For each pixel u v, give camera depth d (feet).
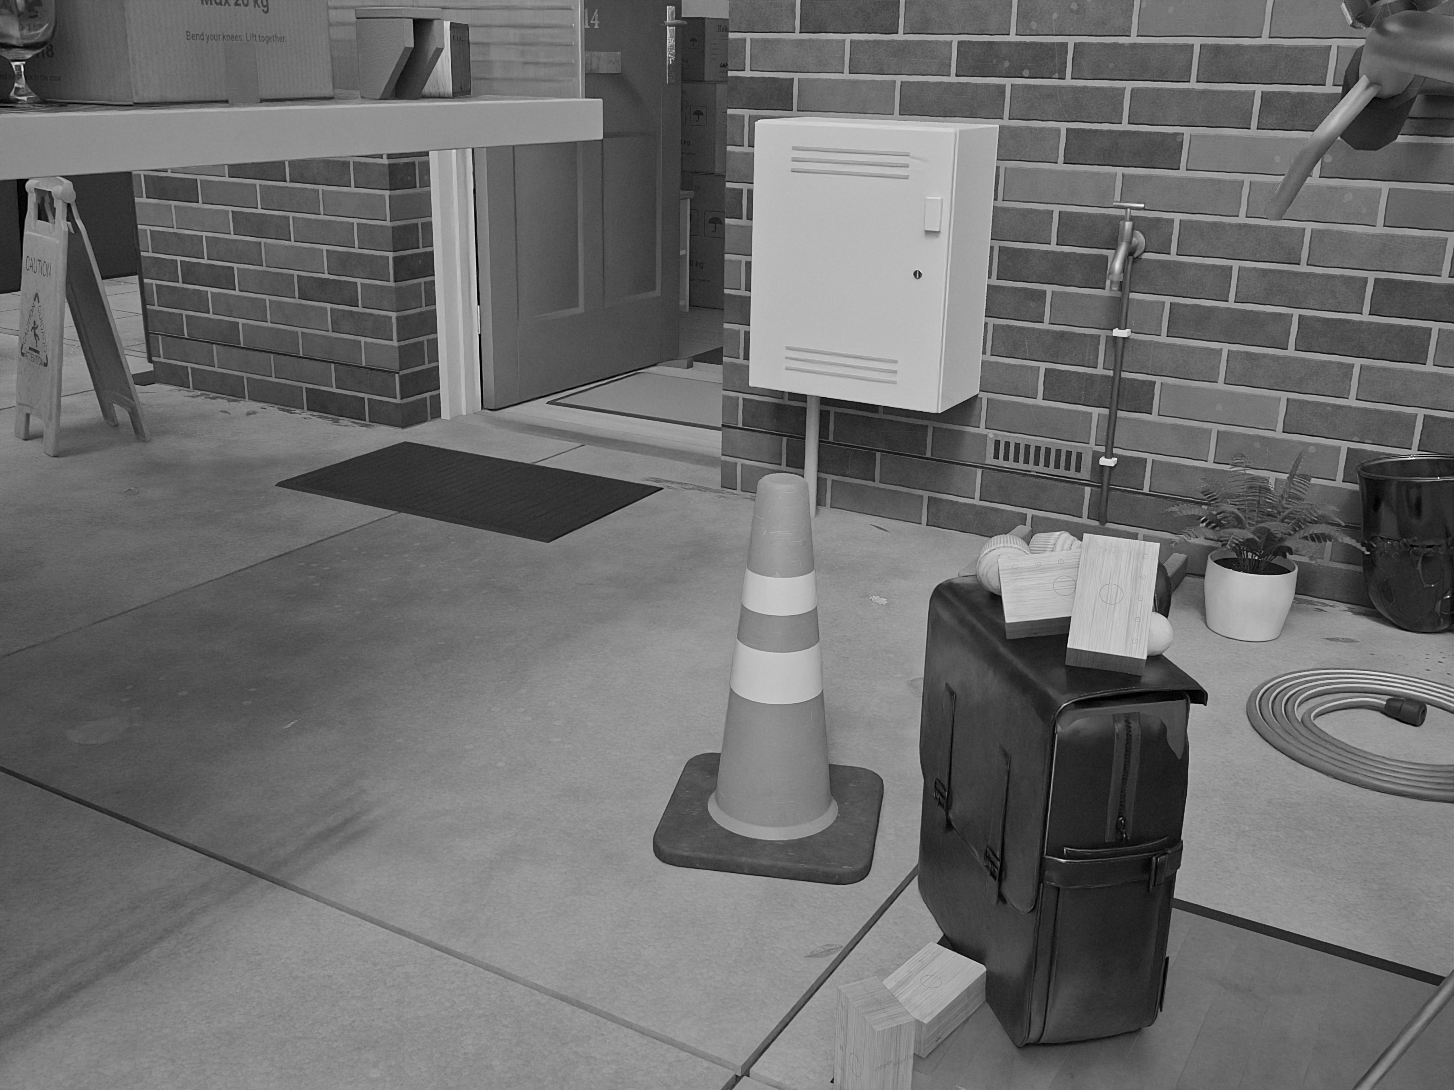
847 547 9.458
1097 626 4.304
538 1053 4.629
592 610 8.309
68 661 7.491
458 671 7.460
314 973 5.007
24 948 5.115
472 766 6.474
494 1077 4.517
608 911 5.401
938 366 8.747
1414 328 8.010
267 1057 4.587
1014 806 4.506
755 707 5.707
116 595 8.398
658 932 5.278
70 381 13.669
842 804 6.061
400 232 11.723
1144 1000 4.616
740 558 9.213
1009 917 4.634
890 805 6.206
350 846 5.807
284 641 7.794
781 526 5.528
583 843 5.862
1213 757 6.690
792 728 5.713
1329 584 8.612
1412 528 7.903
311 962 5.067
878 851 5.844
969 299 8.972
